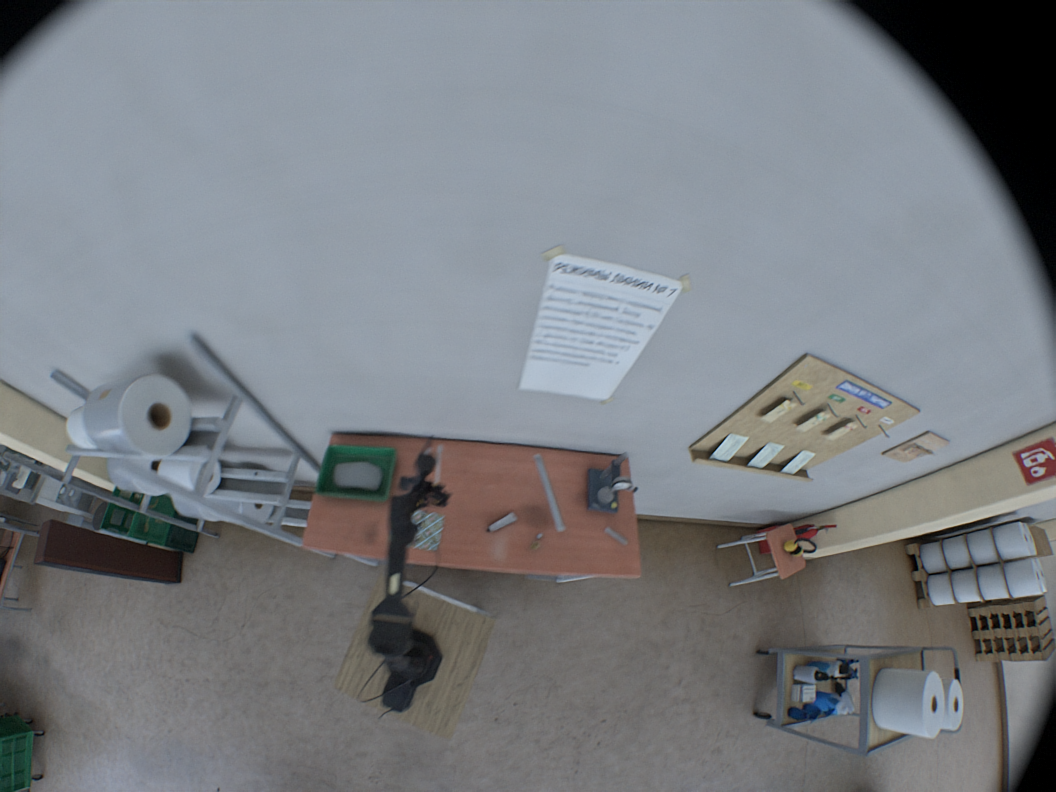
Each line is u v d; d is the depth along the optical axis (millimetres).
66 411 1010
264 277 509
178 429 739
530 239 429
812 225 244
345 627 1665
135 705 1373
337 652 1609
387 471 1096
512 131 268
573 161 294
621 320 558
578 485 1071
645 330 567
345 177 337
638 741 1365
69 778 1031
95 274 399
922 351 299
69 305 453
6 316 399
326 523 1029
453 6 129
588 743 1386
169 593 1705
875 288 265
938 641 1200
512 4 123
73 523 1467
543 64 182
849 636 1427
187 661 1535
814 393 558
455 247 460
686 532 1841
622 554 973
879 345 356
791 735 1227
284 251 457
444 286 544
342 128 265
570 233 406
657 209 329
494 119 255
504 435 1096
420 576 1779
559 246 431
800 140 154
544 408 912
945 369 290
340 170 325
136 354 690
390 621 618
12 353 547
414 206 389
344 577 1777
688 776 1239
